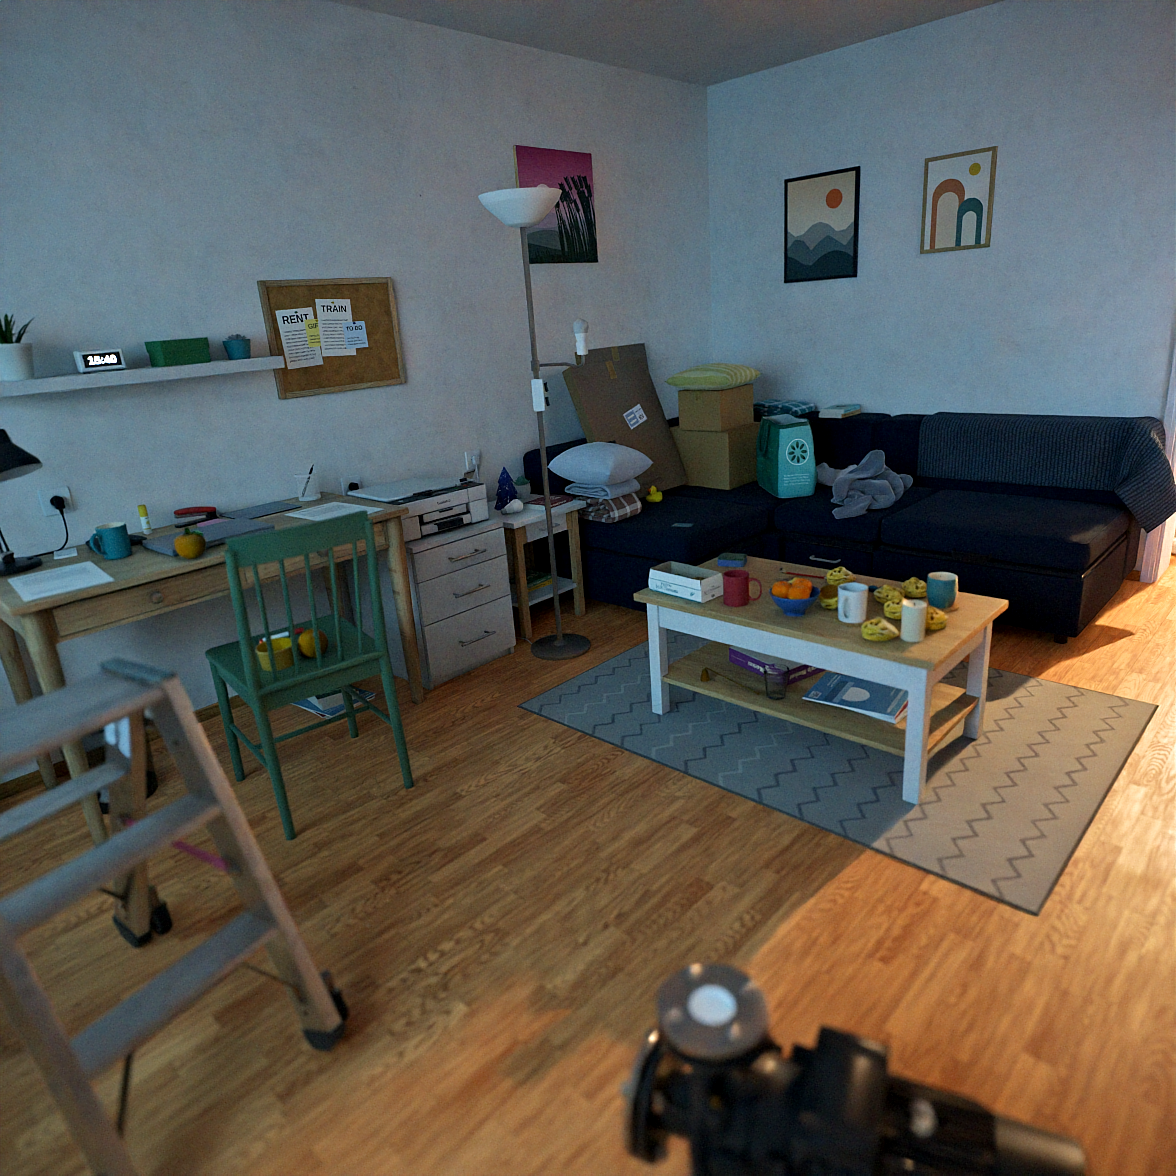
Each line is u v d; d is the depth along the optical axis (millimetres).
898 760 2467
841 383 4479
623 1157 1379
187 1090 1563
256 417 3033
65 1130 1501
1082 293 3602
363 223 3208
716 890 1988
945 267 3954
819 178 4234
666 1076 1285
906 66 3828
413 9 3104
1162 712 2633
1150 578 3719
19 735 1353
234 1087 1562
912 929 1822
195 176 2746
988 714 2691
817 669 2733
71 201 2508
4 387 2302
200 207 2774
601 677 3175
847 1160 1053
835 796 2314
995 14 3536
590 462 3608
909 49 3800
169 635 2939
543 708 2960
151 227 2677
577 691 3073
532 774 2550
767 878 2016
